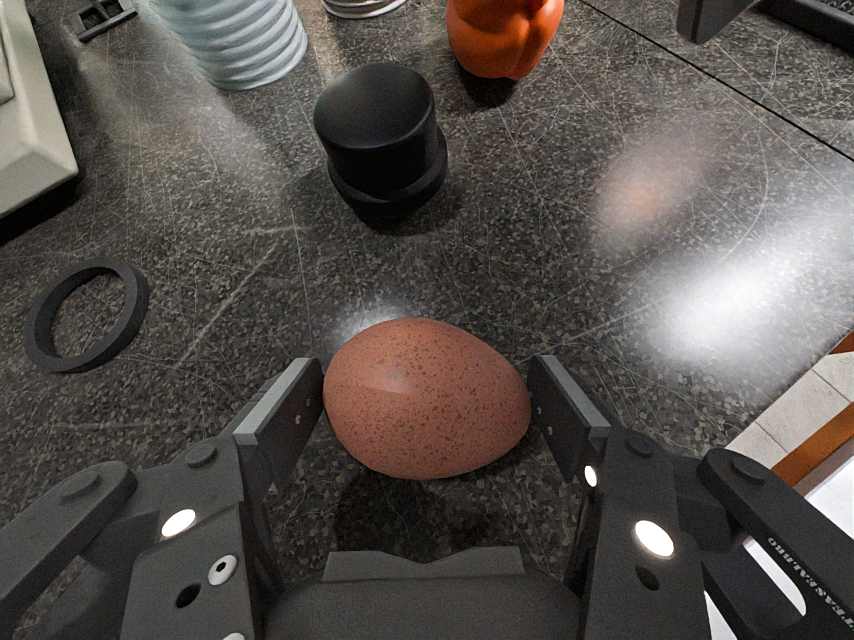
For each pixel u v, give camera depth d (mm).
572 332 136
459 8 148
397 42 214
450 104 189
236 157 192
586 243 150
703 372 126
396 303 149
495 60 158
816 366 948
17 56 192
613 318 137
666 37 191
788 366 124
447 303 146
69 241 183
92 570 54
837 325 127
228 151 194
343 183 145
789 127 161
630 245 147
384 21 223
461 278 150
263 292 158
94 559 51
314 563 117
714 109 169
